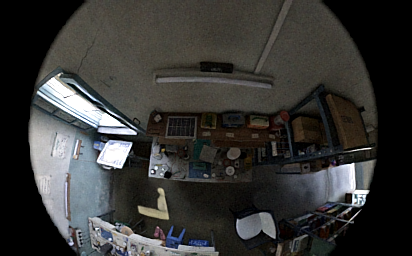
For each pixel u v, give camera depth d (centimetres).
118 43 31.4
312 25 18.5
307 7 13.9
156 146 153.9
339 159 132.9
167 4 21.1
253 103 74.3
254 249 154.3
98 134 167.0
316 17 15.2
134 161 208.5
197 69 48.1
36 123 45.7
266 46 32.6
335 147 34.4
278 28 24.4
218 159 148.5
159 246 106.6
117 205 183.7
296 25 21.4
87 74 42.6
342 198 165.5
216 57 42.5
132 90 63.7
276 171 211.5
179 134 86.0
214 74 48.8
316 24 17.4
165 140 116.8
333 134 38.3
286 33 25.8
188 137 85.1
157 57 42.0
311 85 46.3
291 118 80.6
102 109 76.5
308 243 87.5
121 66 43.7
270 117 84.3
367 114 47.7
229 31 30.5
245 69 47.1
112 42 30.1
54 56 21.4
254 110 83.4
